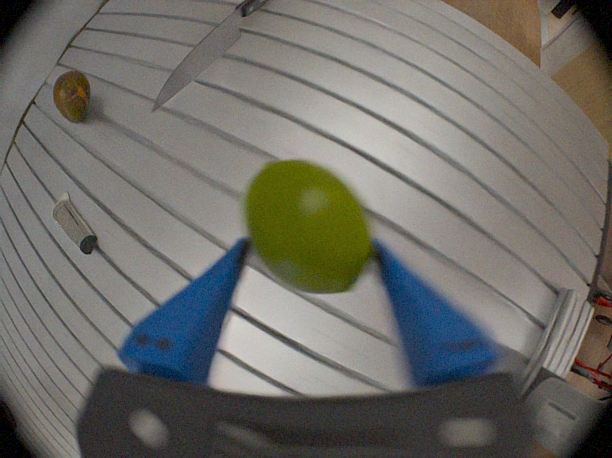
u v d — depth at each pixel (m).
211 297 0.077
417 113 0.280
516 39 1.235
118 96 0.309
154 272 0.280
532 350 0.244
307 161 0.102
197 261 0.279
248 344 0.268
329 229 0.088
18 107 0.315
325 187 0.091
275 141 0.286
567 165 0.262
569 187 0.261
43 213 0.302
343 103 0.286
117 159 0.298
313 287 0.098
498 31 1.247
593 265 0.244
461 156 0.273
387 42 0.292
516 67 0.280
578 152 0.262
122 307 0.279
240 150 0.287
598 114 0.519
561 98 0.271
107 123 0.306
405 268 0.092
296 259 0.090
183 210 0.285
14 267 0.300
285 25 0.302
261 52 0.299
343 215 0.090
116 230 0.288
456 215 0.279
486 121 0.275
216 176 0.286
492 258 0.260
